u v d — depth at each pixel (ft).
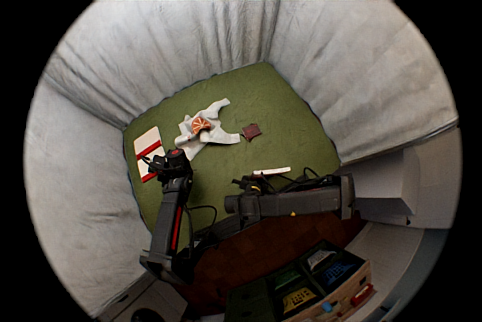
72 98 0.674
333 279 2.198
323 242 4.188
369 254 2.888
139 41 1.006
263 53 2.559
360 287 1.465
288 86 2.603
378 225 3.806
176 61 1.801
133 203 1.914
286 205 0.850
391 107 0.860
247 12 1.343
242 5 1.149
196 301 3.726
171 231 0.771
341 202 0.634
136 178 2.120
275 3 1.148
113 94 1.475
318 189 0.767
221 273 4.222
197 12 1.057
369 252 2.977
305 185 1.528
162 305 2.367
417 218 1.310
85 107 1.059
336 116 1.929
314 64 1.713
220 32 1.621
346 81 1.359
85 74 0.666
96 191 1.143
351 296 1.414
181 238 1.930
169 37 1.262
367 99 1.157
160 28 1.017
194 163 2.210
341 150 2.163
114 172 1.740
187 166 1.310
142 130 2.331
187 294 3.813
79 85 0.694
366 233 4.103
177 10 0.858
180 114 2.405
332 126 2.115
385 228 3.230
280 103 2.492
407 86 0.467
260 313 2.029
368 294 1.118
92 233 0.740
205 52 1.948
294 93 2.565
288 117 2.428
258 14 1.404
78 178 0.829
